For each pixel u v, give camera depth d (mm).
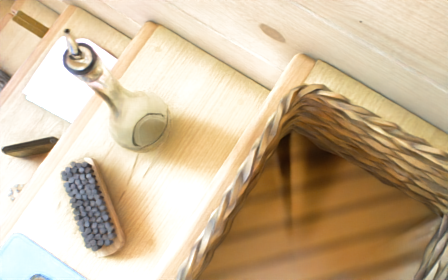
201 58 648
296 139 423
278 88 441
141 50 653
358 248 402
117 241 580
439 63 334
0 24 1079
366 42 374
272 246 404
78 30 866
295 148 422
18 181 811
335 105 316
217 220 299
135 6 662
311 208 410
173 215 605
